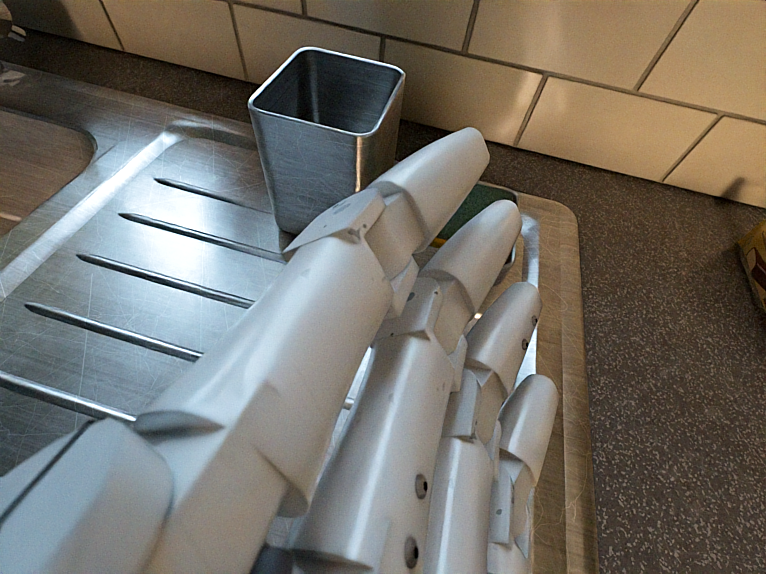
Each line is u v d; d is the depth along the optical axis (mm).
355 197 54
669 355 257
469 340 77
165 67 409
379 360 52
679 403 236
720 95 299
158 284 254
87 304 240
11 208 474
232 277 263
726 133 320
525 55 313
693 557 188
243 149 346
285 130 208
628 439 220
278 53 370
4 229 476
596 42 293
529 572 66
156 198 300
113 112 349
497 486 69
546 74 324
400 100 248
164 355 225
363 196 52
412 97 369
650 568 183
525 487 74
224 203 304
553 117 348
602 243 315
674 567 185
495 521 64
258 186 319
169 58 407
